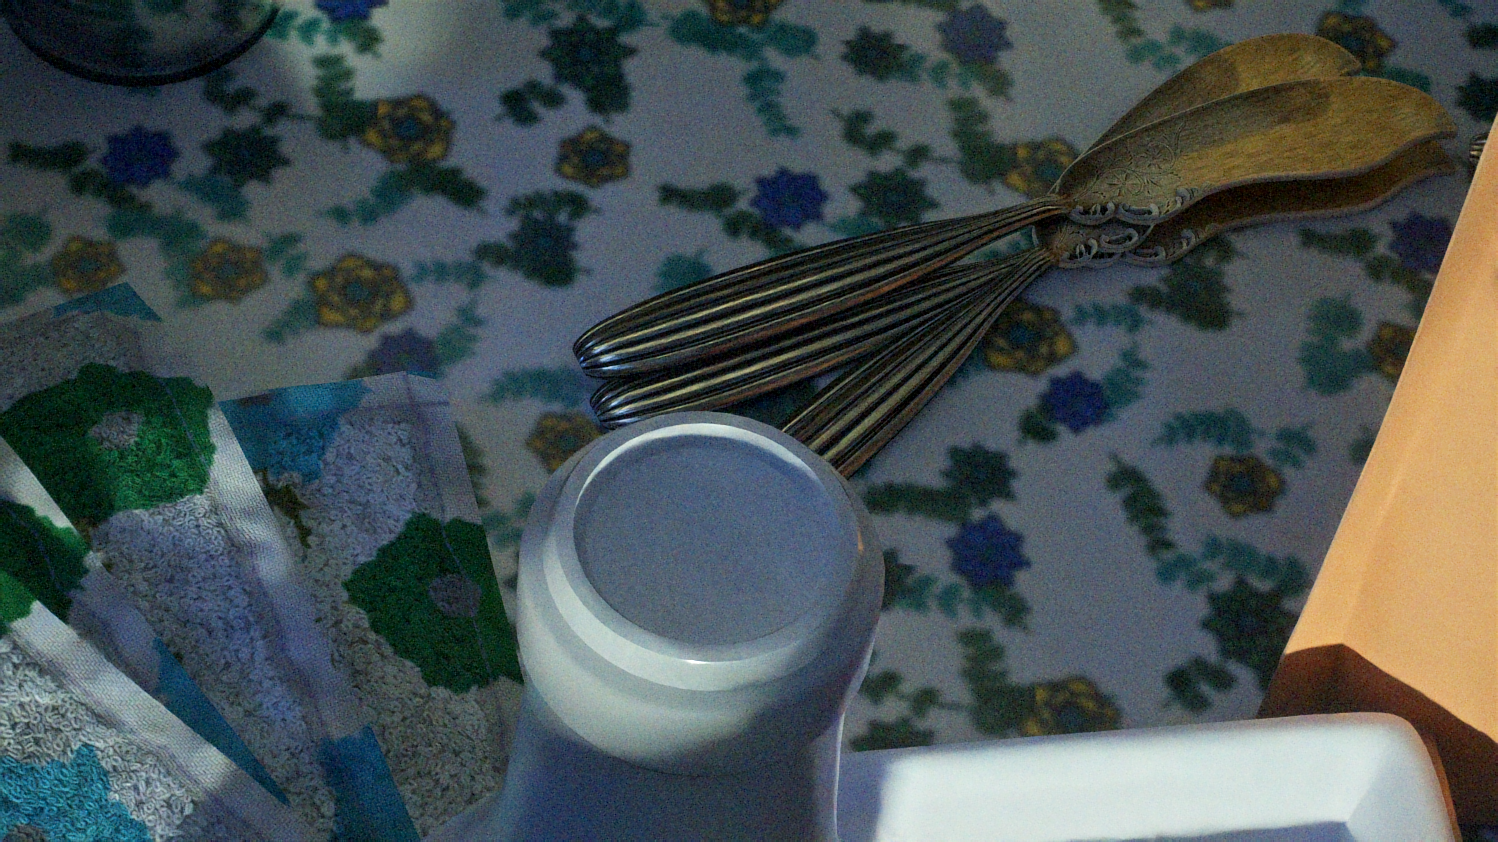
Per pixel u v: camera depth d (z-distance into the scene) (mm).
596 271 733
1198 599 701
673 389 713
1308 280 747
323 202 737
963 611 695
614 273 733
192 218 732
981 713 683
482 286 728
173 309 719
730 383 715
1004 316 735
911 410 714
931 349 721
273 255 728
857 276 725
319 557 668
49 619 640
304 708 643
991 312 727
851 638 355
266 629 652
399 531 676
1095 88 771
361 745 639
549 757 372
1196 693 689
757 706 350
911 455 714
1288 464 721
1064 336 734
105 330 699
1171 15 785
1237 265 748
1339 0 792
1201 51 780
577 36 767
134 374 685
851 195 749
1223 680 691
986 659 689
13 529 654
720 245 739
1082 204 742
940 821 622
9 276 720
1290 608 702
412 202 739
